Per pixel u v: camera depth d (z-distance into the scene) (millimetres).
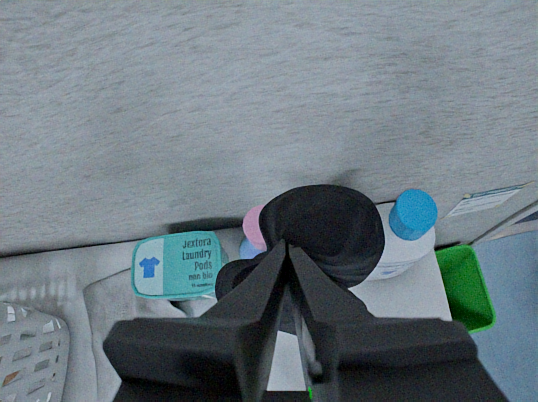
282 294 108
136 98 268
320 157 408
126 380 53
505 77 279
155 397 50
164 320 51
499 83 288
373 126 355
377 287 497
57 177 363
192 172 405
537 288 1160
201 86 270
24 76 214
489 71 270
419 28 223
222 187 453
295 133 354
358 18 215
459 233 942
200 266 459
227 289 152
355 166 440
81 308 545
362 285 503
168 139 334
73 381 474
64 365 479
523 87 296
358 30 226
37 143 293
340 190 146
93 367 483
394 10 207
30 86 224
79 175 368
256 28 219
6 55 196
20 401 388
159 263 469
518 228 1301
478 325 927
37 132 277
